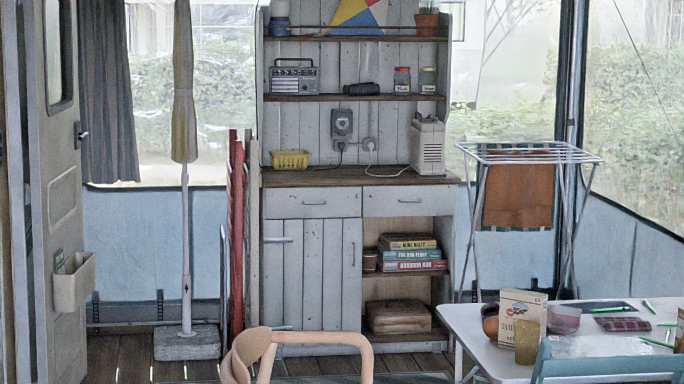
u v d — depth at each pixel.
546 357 2.834
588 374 2.874
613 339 3.284
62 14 4.602
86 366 5.000
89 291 4.664
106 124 5.272
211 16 15.466
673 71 14.357
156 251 5.528
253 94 13.558
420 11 5.423
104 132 5.295
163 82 13.409
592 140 8.807
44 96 4.277
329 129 5.463
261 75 5.170
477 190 5.467
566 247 5.802
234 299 5.497
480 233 5.769
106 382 4.941
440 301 5.508
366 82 5.396
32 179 4.245
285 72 5.287
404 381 4.985
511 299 3.168
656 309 3.599
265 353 3.499
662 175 8.980
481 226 5.498
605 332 3.364
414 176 5.237
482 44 15.804
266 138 5.426
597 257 5.473
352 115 5.468
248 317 5.524
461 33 15.677
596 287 5.472
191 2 15.373
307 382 4.958
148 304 5.559
